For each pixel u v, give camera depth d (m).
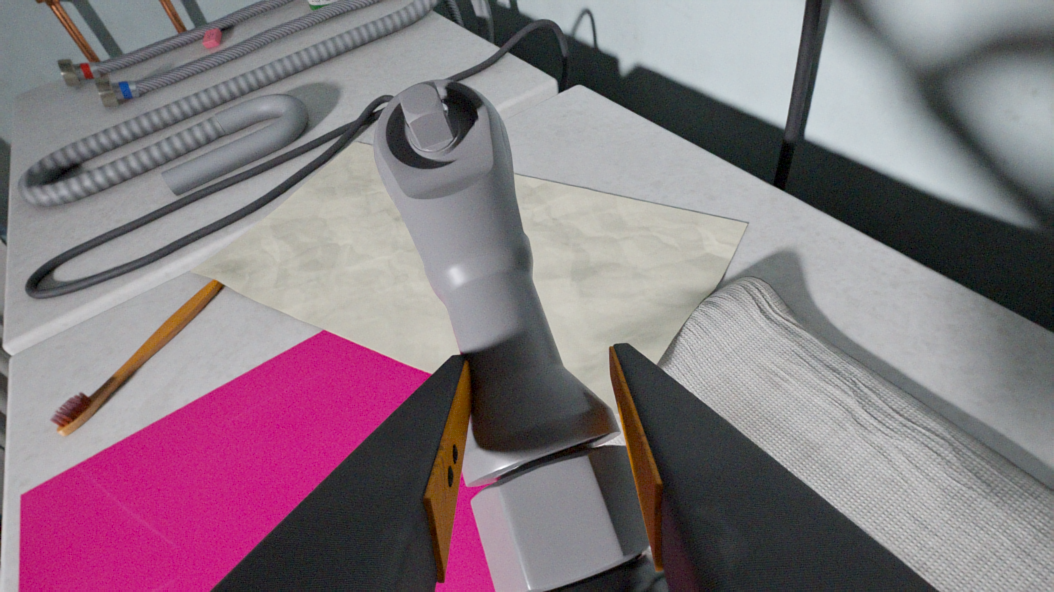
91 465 0.357
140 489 0.339
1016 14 0.371
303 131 0.621
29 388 0.415
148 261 0.499
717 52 0.595
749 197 0.434
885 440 0.282
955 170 0.452
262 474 0.333
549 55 0.873
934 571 0.243
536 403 0.128
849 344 0.334
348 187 0.531
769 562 0.070
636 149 0.500
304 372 0.382
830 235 0.395
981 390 0.302
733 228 0.413
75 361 0.426
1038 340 0.317
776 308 0.341
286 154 0.579
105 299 0.484
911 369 0.317
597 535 0.117
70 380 0.414
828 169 0.552
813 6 0.449
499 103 0.594
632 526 0.123
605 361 0.335
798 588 0.066
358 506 0.088
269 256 0.476
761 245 0.398
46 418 0.392
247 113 0.633
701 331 0.331
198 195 0.557
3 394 0.991
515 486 0.122
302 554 0.078
